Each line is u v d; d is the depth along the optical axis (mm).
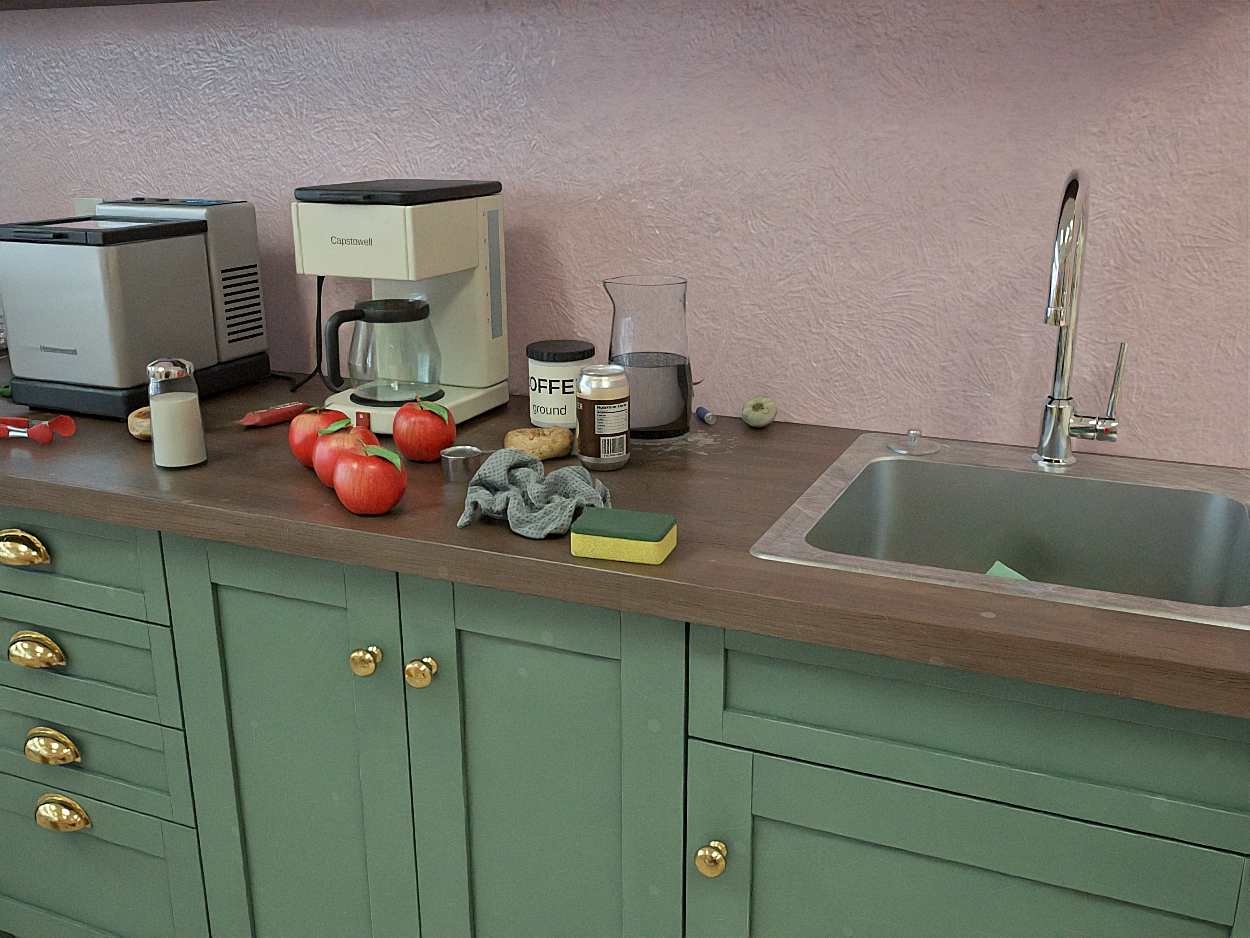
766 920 1259
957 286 1565
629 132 1688
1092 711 1050
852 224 1598
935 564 1542
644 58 1651
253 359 1922
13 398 1781
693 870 1270
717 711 1205
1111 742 1059
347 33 1826
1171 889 1065
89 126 2079
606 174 1719
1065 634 1020
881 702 1138
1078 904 1113
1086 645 999
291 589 1393
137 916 1690
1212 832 1037
